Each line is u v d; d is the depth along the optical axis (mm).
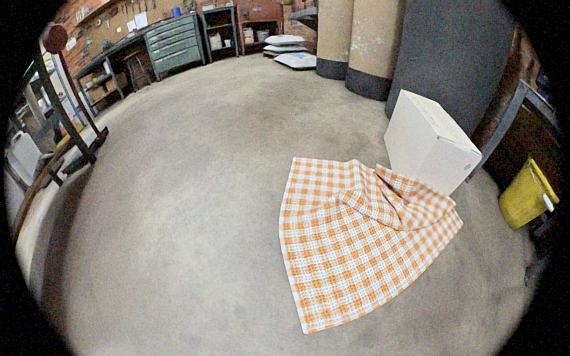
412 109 292
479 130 394
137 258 234
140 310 159
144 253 245
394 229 275
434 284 180
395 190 331
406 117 325
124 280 192
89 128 1049
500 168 307
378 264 233
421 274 203
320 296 209
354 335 156
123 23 993
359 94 752
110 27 876
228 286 224
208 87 964
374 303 187
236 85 914
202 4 1493
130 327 125
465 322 91
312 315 188
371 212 291
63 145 272
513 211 164
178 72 1998
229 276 236
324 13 653
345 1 535
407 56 361
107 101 1728
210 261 253
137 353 89
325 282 224
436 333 109
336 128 524
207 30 1701
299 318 187
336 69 896
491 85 164
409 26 287
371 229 281
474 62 163
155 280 211
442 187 259
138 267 221
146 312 161
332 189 352
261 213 322
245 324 180
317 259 253
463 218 258
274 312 196
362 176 354
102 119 1113
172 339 138
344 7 567
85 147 422
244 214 321
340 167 395
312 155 434
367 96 730
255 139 491
